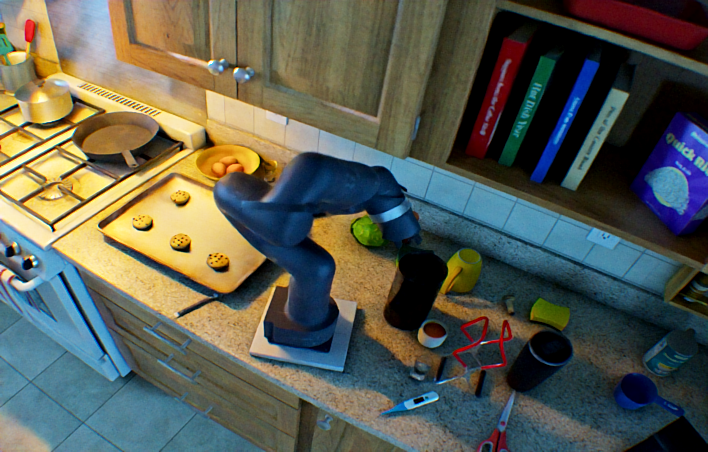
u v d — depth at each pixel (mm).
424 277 1127
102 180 1457
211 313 1125
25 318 1943
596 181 879
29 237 1238
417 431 949
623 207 827
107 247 1243
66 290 1364
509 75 764
